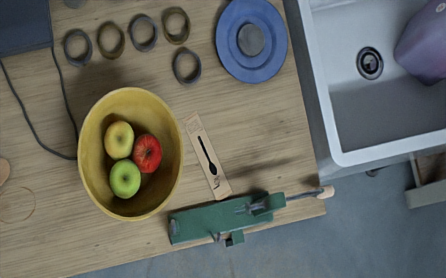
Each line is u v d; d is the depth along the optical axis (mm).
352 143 1528
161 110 1173
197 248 2077
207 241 1211
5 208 1218
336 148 1249
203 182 1232
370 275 2065
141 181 1226
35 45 1246
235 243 1197
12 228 1211
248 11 1293
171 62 1281
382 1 1603
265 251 2077
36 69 1276
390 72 1565
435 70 1471
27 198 1223
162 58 1283
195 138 1247
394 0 1604
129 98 1186
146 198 1191
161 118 1192
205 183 1232
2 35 1207
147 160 1149
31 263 1198
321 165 1322
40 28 1212
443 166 1998
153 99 1165
